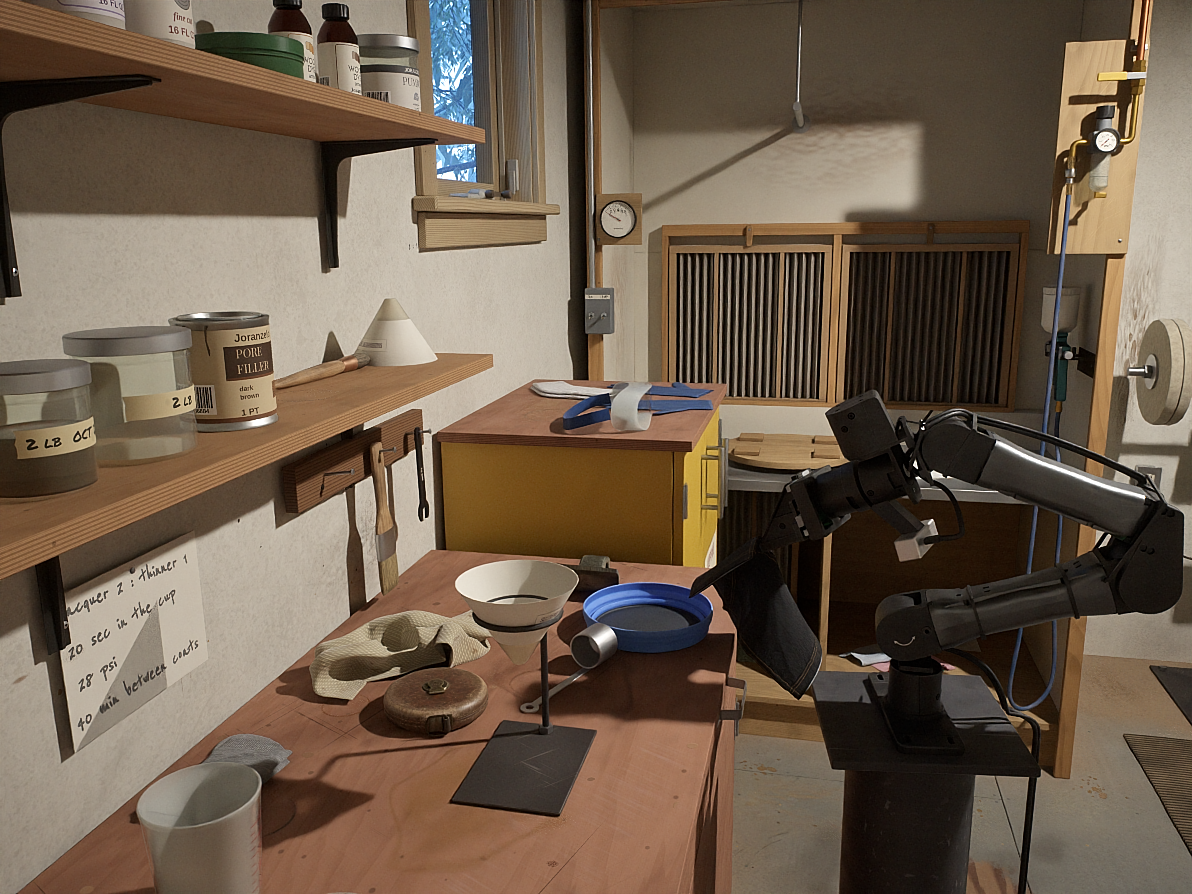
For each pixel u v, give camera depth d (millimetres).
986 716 1174
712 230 2965
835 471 1147
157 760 1007
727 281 3001
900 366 2934
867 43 2793
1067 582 1073
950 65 2756
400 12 1505
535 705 1125
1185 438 3067
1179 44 2840
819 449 2704
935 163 2821
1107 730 2794
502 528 1716
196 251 1037
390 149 1253
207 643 1083
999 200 2804
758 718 2779
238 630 1141
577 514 1677
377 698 1151
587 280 2555
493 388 2005
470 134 1267
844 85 2831
